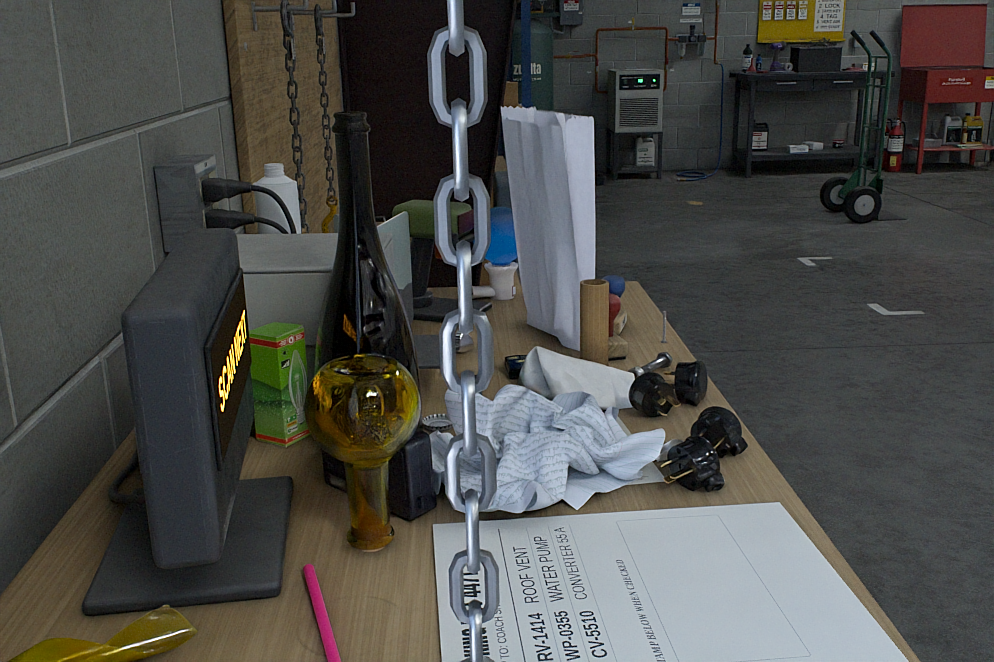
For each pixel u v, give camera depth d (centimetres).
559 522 78.0
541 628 64.3
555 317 120.1
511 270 141.7
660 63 927.0
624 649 62.1
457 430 85.1
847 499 290.4
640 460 85.2
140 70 115.5
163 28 125.2
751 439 93.6
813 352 420.2
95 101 100.8
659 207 764.1
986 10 921.7
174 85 129.2
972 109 956.4
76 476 92.6
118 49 108.3
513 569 71.3
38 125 86.9
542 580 69.9
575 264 115.8
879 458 317.3
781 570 70.7
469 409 34.8
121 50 109.2
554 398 94.5
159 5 123.9
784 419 349.6
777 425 344.4
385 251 106.3
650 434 84.4
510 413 87.7
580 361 103.3
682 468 83.4
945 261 574.5
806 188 837.0
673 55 925.6
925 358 410.4
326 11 212.2
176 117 131.0
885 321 461.9
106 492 85.2
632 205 775.1
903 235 646.1
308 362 98.9
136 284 111.6
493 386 108.6
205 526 62.0
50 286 88.2
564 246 116.6
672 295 513.2
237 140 162.9
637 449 84.4
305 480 86.6
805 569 70.8
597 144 945.5
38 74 87.2
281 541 74.0
